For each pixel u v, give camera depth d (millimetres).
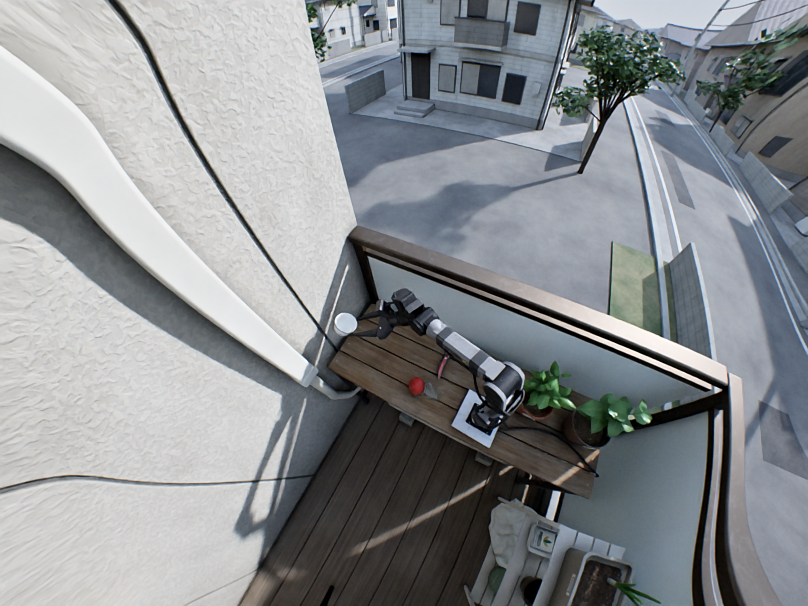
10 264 190
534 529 899
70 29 175
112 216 259
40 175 188
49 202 201
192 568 642
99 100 205
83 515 315
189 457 567
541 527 908
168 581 538
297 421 1031
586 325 667
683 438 667
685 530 484
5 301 195
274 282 657
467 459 1461
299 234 674
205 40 285
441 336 666
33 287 211
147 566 463
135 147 282
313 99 533
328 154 650
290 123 511
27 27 165
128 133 263
